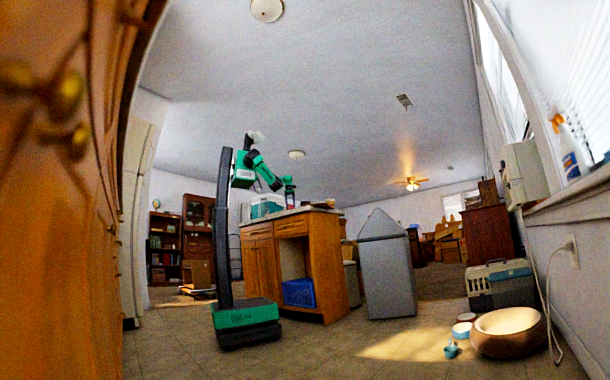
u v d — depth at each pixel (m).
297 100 2.350
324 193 6.577
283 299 1.460
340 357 0.862
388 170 5.534
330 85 2.264
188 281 1.869
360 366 0.779
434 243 5.307
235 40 1.248
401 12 1.537
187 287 1.813
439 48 2.024
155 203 2.207
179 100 1.476
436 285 2.418
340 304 1.541
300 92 2.232
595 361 0.407
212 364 0.545
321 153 3.912
